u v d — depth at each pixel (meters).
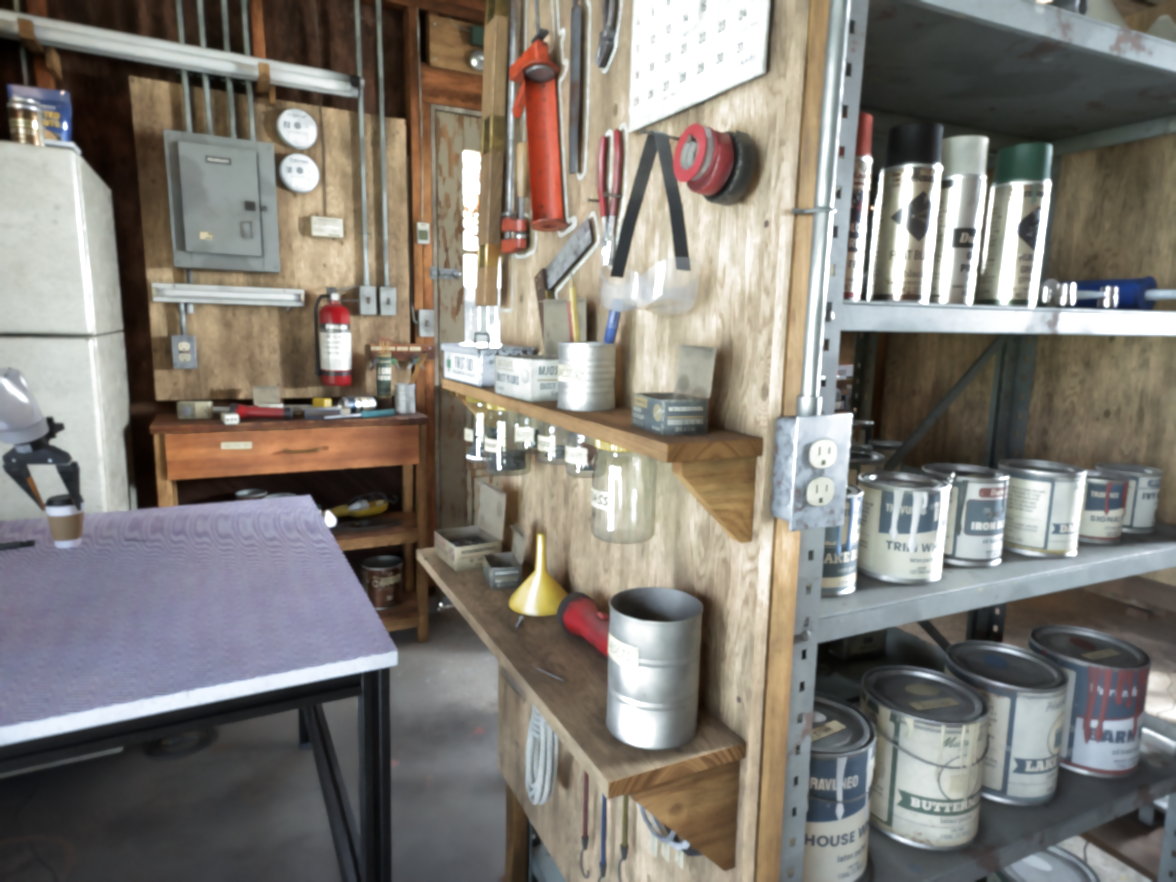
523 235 1.247
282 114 2.600
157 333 2.559
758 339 0.741
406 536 2.752
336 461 2.587
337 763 1.708
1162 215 1.319
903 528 0.933
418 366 2.743
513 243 1.266
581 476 1.129
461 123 2.930
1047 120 1.282
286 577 1.432
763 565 0.762
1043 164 0.942
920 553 0.936
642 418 0.776
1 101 2.380
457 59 2.871
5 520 1.856
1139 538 1.185
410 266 2.938
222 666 1.070
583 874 1.143
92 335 1.933
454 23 2.847
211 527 1.754
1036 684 1.154
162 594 1.337
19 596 1.320
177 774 2.023
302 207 2.701
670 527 0.907
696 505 0.854
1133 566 1.100
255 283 2.669
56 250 1.820
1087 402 1.440
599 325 1.051
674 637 0.757
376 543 2.705
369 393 2.904
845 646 1.615
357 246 2.804
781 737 0.811
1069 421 1.471
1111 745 1.222
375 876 1.189
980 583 0.953
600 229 1.034
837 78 0.680
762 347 0.736
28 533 1.684
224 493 2.702
